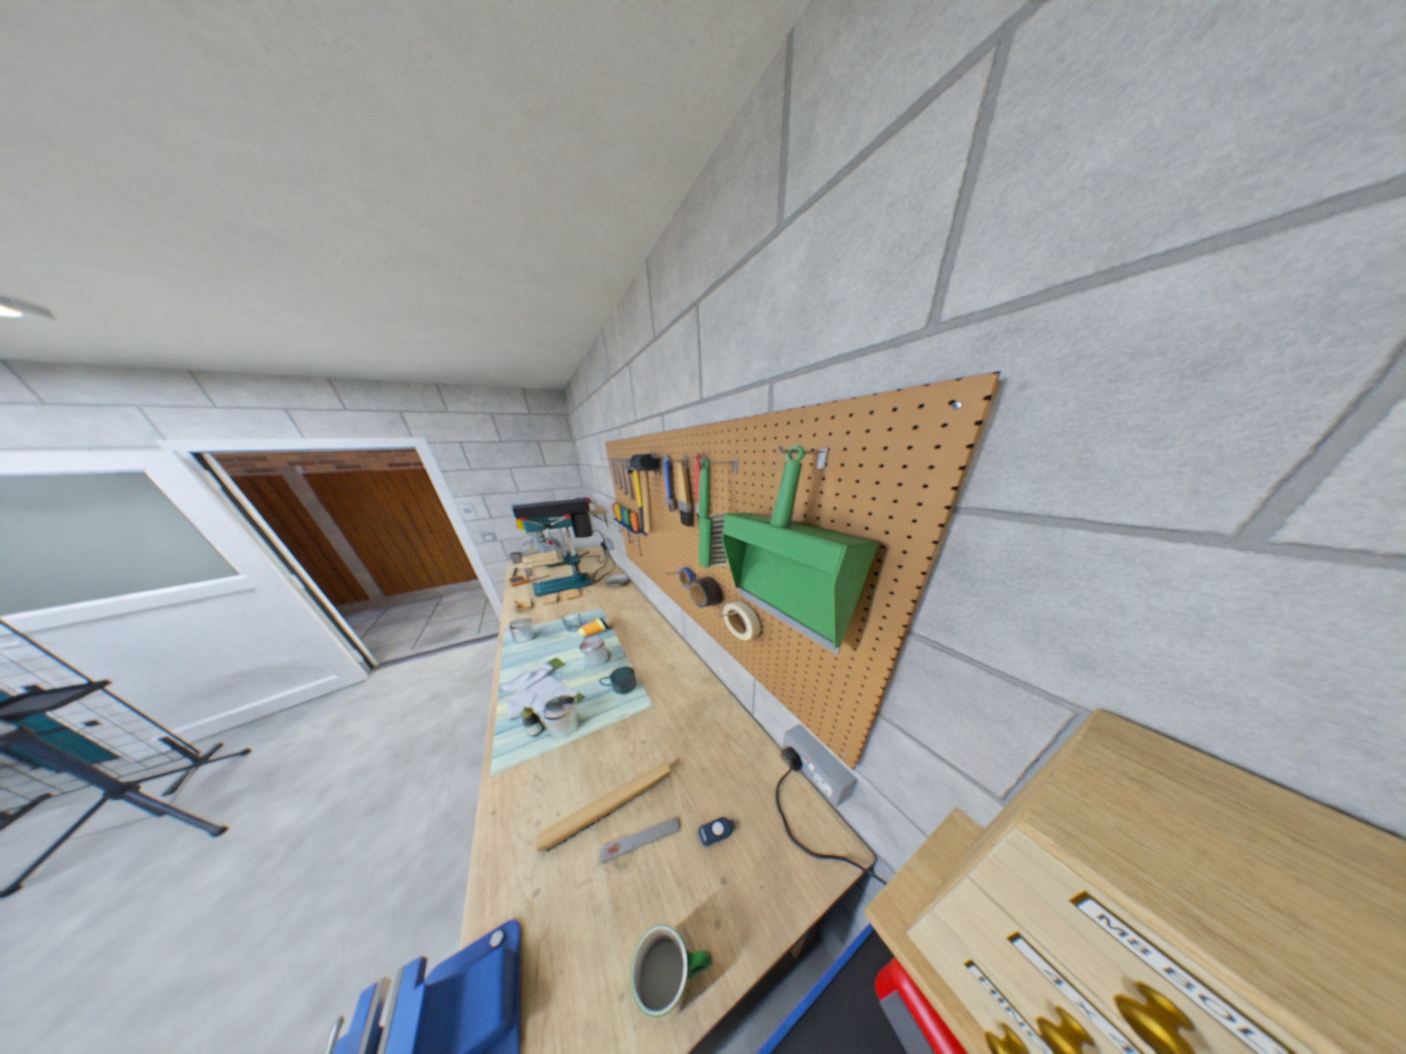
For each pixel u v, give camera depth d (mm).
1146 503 215
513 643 1273
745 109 389
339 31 311
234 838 1220
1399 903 145
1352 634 170
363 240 604
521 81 357
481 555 2210
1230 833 173
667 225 592
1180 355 189
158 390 1338
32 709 1016
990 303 253
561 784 721
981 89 226
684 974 410
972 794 384
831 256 349
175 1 287
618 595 1672
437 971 457
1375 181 139
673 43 329
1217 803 187
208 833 1240
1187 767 208
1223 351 178
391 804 1321
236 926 986
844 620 383
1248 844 168
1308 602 177
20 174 446
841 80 296
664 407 823
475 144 427
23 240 572
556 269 720
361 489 2690
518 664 1143
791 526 415
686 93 375
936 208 264
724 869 565
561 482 2271
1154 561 219
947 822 390
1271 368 168
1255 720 202
